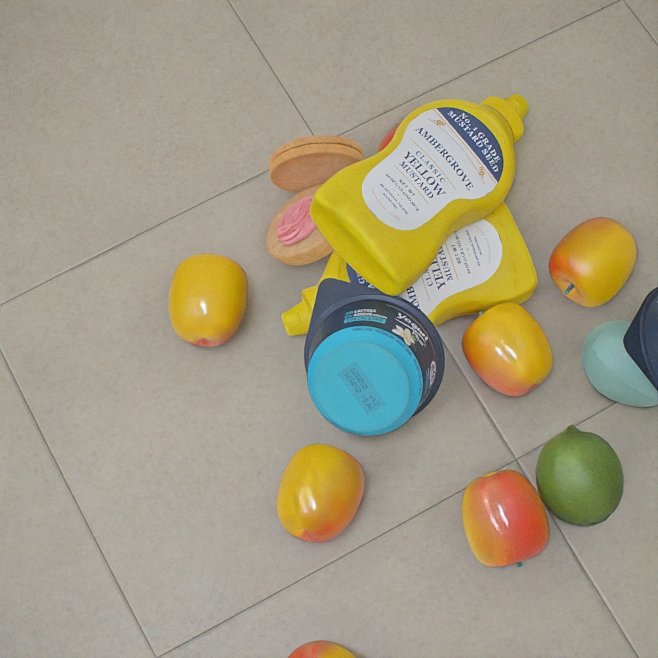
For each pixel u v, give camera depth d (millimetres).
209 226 1101
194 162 1122
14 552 1006
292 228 1061
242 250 1094
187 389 1052
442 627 990
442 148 1008
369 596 997
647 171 1123
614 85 1152
